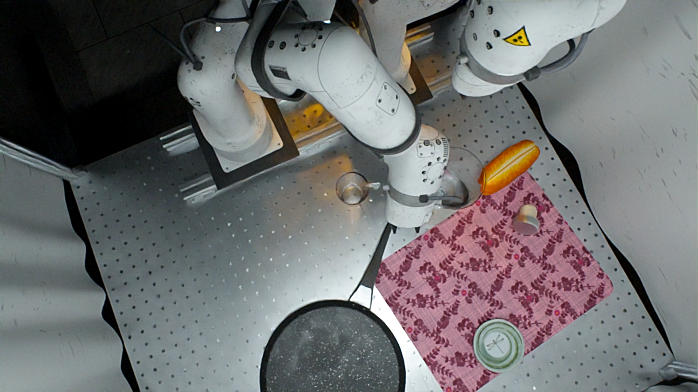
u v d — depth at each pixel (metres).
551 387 0.843
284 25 0.466
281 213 0.913
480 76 0.421
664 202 0.716
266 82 0.478
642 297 1.564
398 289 0.879
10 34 1.188
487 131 0.948
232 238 0.902
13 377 0.584
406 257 0.892
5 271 0.665
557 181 0.925
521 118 0.953
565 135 0.910
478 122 0.952
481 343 0.849
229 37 0.647
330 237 0.902
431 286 0.880
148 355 0.856
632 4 0.638
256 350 0.857
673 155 0.674
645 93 0.681
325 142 0.940
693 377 0.791
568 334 0.863
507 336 0.852
